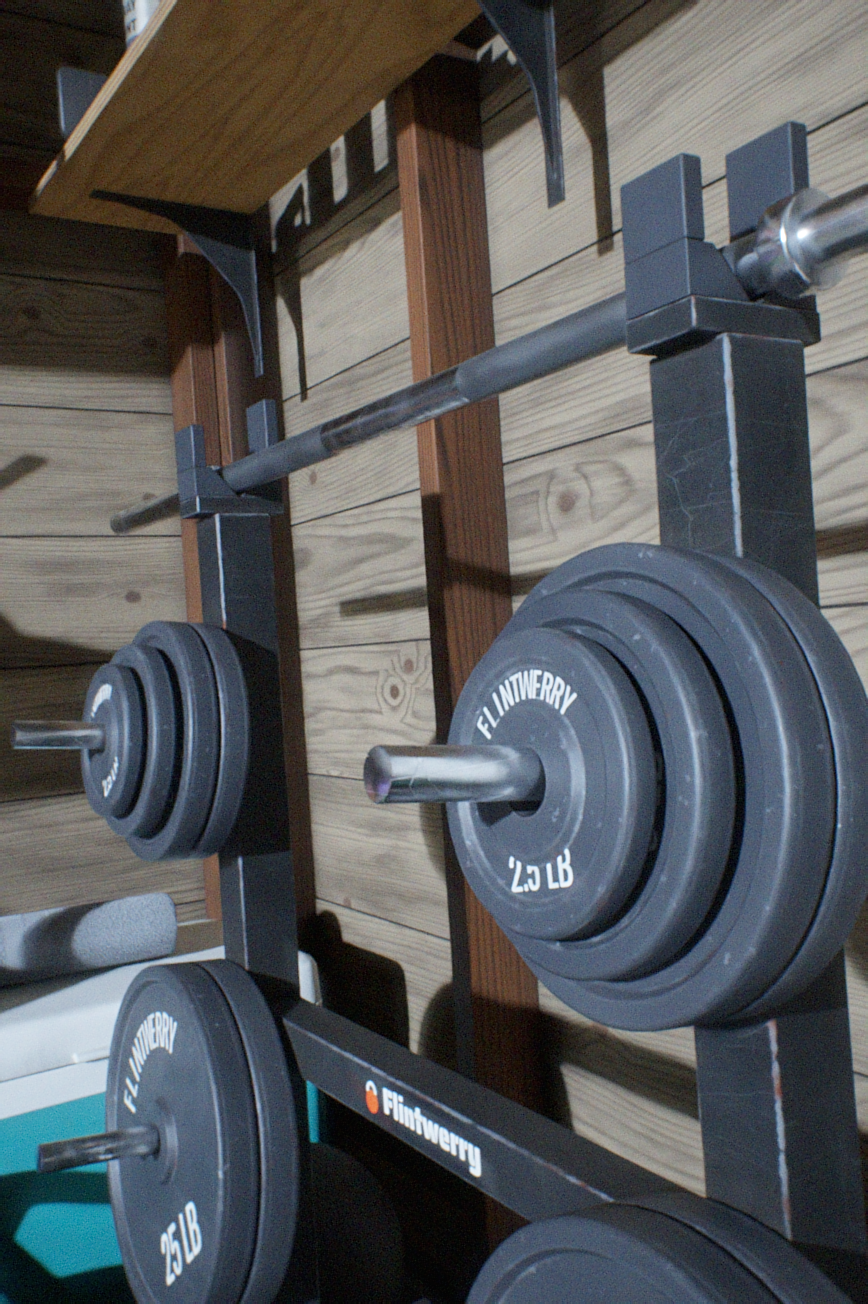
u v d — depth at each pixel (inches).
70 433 68.37
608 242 45.17
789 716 16.29
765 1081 20.10
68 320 68.56
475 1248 50.69
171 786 36.36
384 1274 45.33
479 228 51.40
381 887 63.19
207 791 35.96
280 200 68.75
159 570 70.87
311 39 46.31
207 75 48.59
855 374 36.13
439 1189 59.82
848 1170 20.71
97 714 38.36
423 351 50.16
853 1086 20.87
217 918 70.04
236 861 39.45
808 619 17.74
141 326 70.83
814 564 20.84
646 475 44.09
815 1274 19.07
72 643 68.00
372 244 60.16
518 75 49.30
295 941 40.22
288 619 69.74
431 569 50.60
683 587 17.94
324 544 66.57
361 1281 44.39
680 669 16.91
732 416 19.92
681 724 16.66
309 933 69.77
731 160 22.31
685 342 20.53
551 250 48.09
